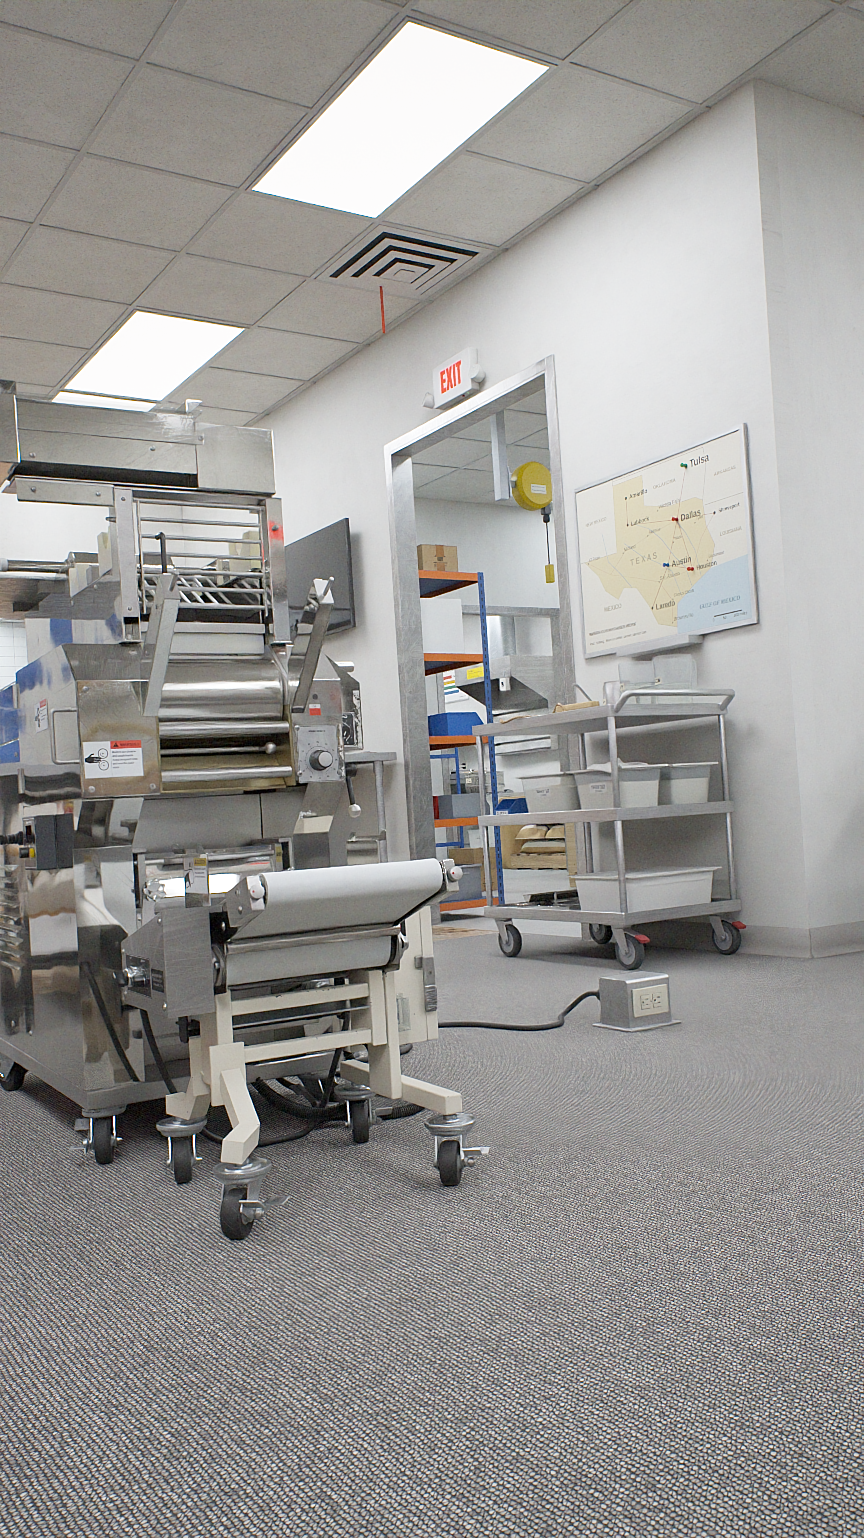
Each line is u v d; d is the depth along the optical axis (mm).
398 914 2023
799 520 4452
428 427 6212
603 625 5180
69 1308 1584
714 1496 1073
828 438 4554
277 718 2380
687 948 4846
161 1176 2148
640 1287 1530
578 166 4963
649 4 4000
